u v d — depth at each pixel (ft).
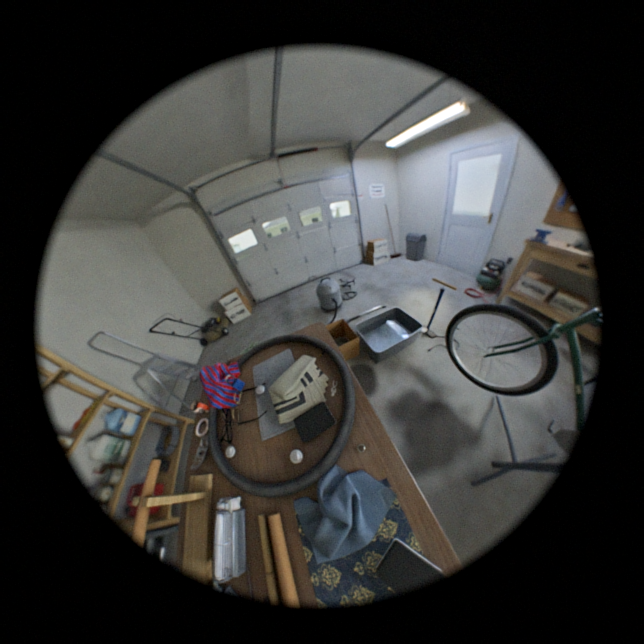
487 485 1.076
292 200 6.277
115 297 2.876
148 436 2.550
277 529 0.522
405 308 5.293
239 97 1.419
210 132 2.128
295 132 3.514
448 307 4.607
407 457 2.023
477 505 0.943
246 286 8.362
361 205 7.507
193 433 1.278
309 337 1.964
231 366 1.888
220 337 7.617
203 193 4.619
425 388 2.933
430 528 0.380
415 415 2.578
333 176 5.836
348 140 4.758
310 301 7.706
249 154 4.091
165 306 5.318
